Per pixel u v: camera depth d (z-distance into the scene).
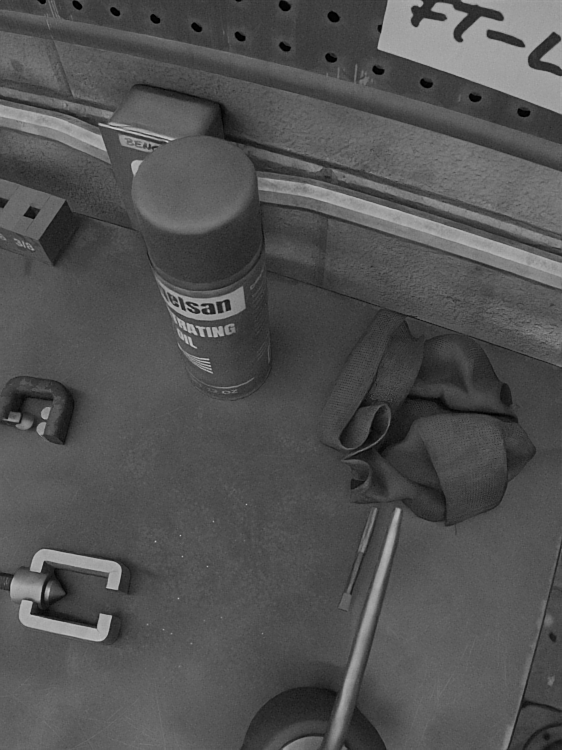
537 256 0.415
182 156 0.317
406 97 0.327
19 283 0.537
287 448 0.480
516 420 0.456
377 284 0.543
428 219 0.425
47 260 0.535
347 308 0.526
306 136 0.415
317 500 0.465
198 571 0.446
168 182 0.311
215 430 0.486
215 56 0.346
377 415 0.441
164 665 0.421
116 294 0.532
